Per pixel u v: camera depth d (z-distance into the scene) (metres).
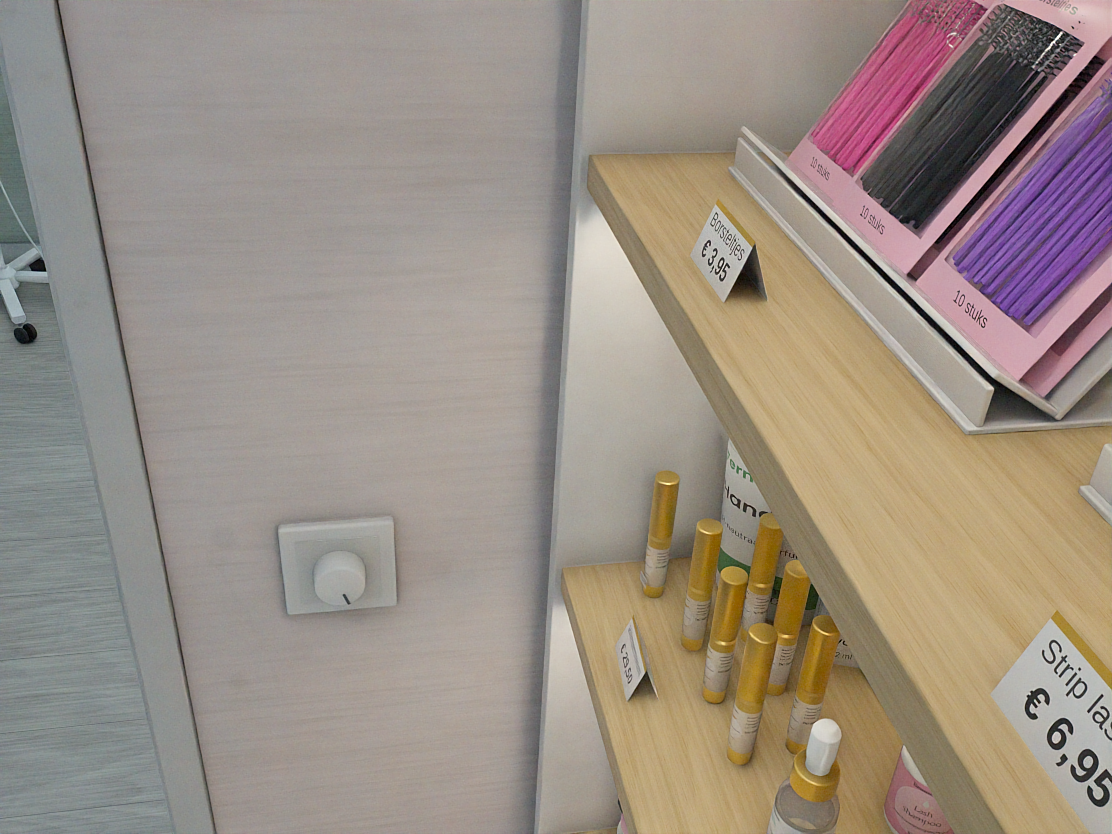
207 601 0.788
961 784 0.255
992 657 0.283
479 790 0.956
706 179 0.579
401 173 0.642
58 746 1.971
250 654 0.823
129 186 0.618
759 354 0.417
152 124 0.602
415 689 0.874
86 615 2.257
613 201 0.555
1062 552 0.322
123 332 0.665
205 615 0.795
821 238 0.486
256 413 0.712
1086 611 0.300
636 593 0.747
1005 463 0.361
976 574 0.312
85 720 2.024
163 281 0.652
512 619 0.852
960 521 0.333
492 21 0.605
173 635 0.792
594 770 0.894
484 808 0.970
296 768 0.899
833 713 0.663
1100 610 0.301
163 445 0.712
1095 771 0.241
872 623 0.296
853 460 0.358
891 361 0.417
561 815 0.919
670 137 0.609
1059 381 0.382
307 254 0.659
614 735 0.640
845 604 0.312
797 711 0.616
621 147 0.607
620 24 0.571
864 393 0.396
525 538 0.810
